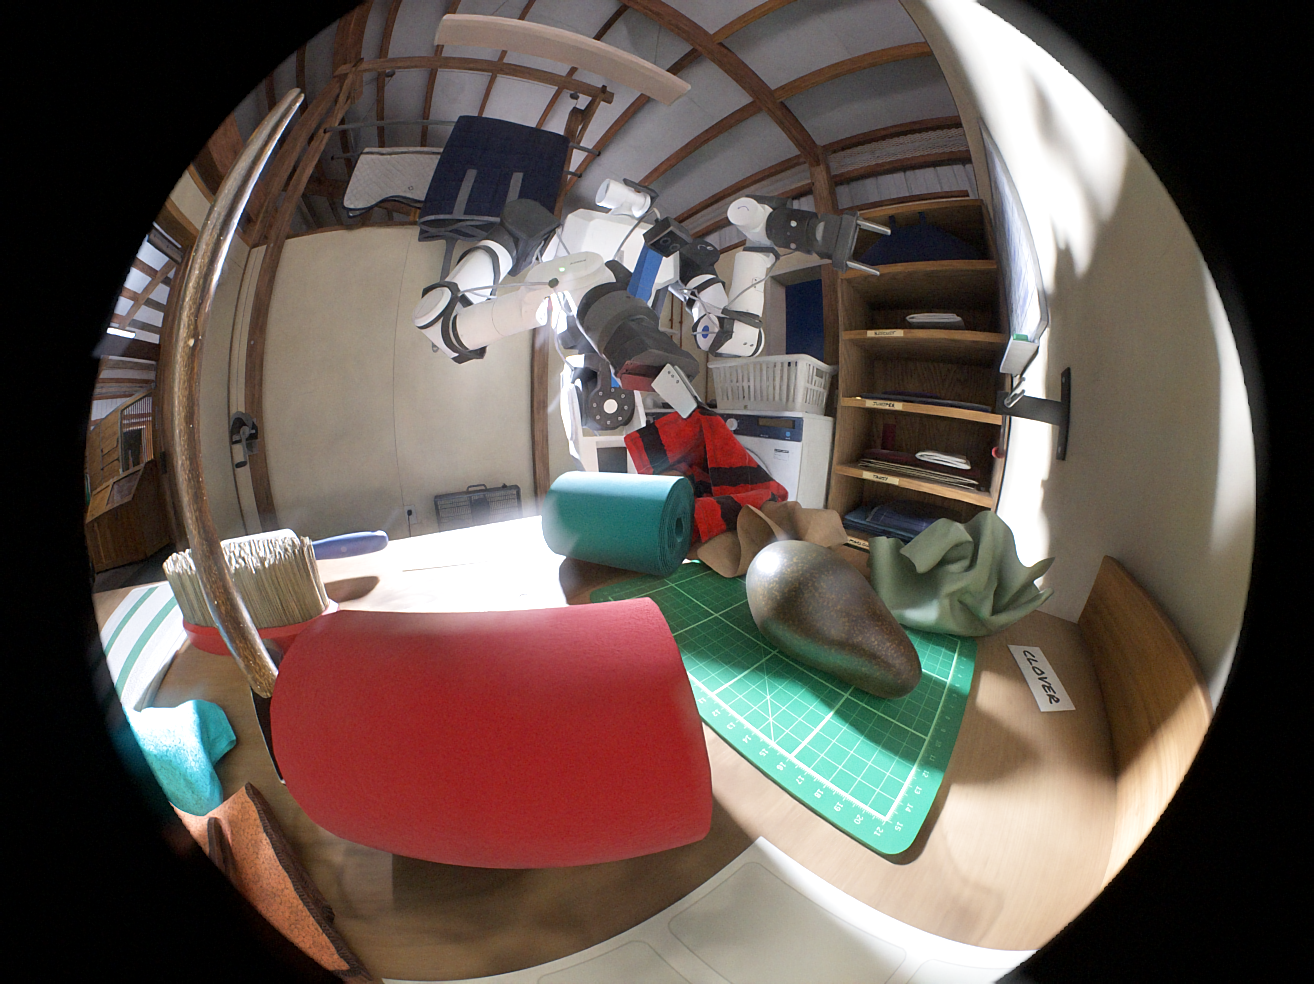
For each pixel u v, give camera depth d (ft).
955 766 0.220
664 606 0.692
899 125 2.338
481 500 5.303
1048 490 0.952
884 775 0.248
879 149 3.139
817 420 4.041
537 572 0.827
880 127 2.689
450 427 5.013
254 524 2.477
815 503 4.500
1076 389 0.585
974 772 0.195
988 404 3.383
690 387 1.059
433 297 1.105
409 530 4.568
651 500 0.744
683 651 0.545
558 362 6.058
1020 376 1.745
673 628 0.613
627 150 5.590
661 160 5.898
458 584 0.718
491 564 0.851
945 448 4.175
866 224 1.098
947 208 1.959
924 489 3.339
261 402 2.266
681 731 0.175
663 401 6.361
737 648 0.551
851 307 3.979
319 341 2.864
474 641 0.203
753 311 1.716
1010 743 0.203
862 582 0.438
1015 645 0.397
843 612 0.402
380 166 1.876
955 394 3.841
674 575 0.838
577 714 0.171
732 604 0.702
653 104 3.800
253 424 2.076
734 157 5.297
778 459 4.176
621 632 0.237
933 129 1.887
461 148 2.140
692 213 7.892
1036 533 1.048
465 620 0.231
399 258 3.352
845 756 0.295
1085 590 0.401
